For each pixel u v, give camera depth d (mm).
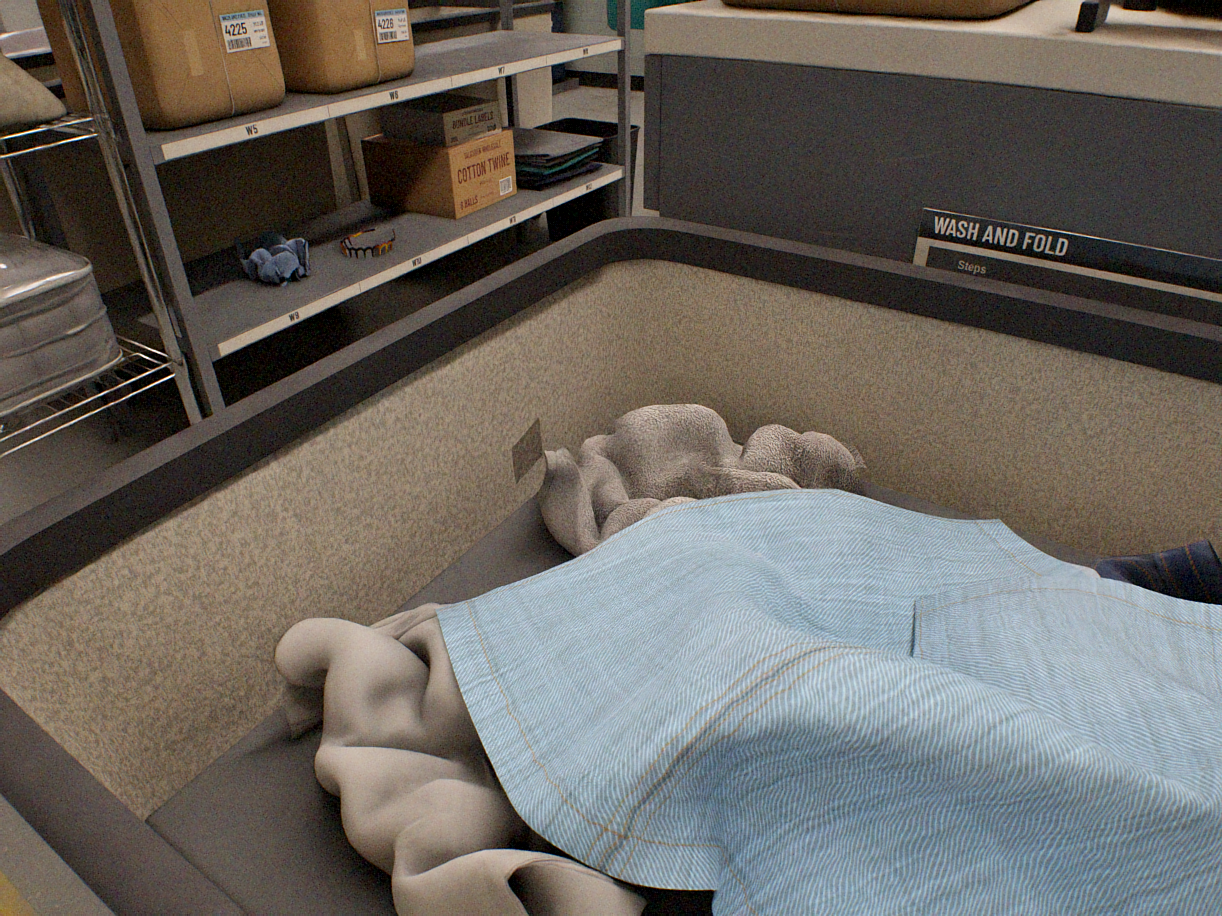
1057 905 319
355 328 2306
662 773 329
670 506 549
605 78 5366
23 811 255
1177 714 342
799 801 354
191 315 1443
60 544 384
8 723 278
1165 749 331
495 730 399
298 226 2065
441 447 614
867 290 639
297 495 509
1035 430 620
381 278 1799
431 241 1943
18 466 1752
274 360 2150
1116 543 622
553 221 2825
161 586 443
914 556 535
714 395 773
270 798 445
